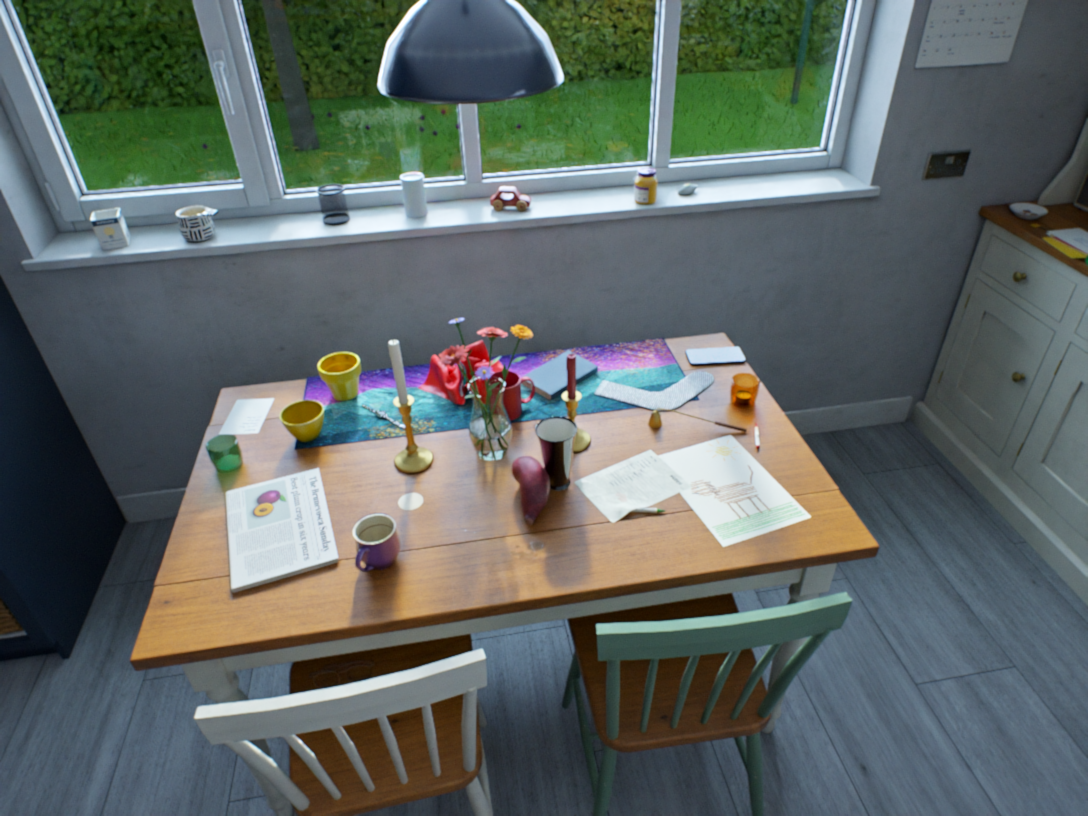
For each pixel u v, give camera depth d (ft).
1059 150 7.822
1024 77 7.278
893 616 7.226
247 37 6.552
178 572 4.668
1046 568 7.671
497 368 6.089
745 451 5.501
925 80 7.123
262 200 7.234
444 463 5.474
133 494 8.350
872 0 7.188
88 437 7.838
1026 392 7.815
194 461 8.246
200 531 4.959
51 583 6.908
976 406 8.597
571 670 6.053
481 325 7.861
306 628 4.295
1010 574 7.617
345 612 4.382
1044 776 5.931
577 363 6.412
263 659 4.570
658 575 4.556
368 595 4.482
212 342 7.445
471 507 5.086
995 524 8.201
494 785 5.975
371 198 7.477
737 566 4.600
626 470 5.359
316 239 6.944
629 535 4.836
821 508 4.998
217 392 7.788
